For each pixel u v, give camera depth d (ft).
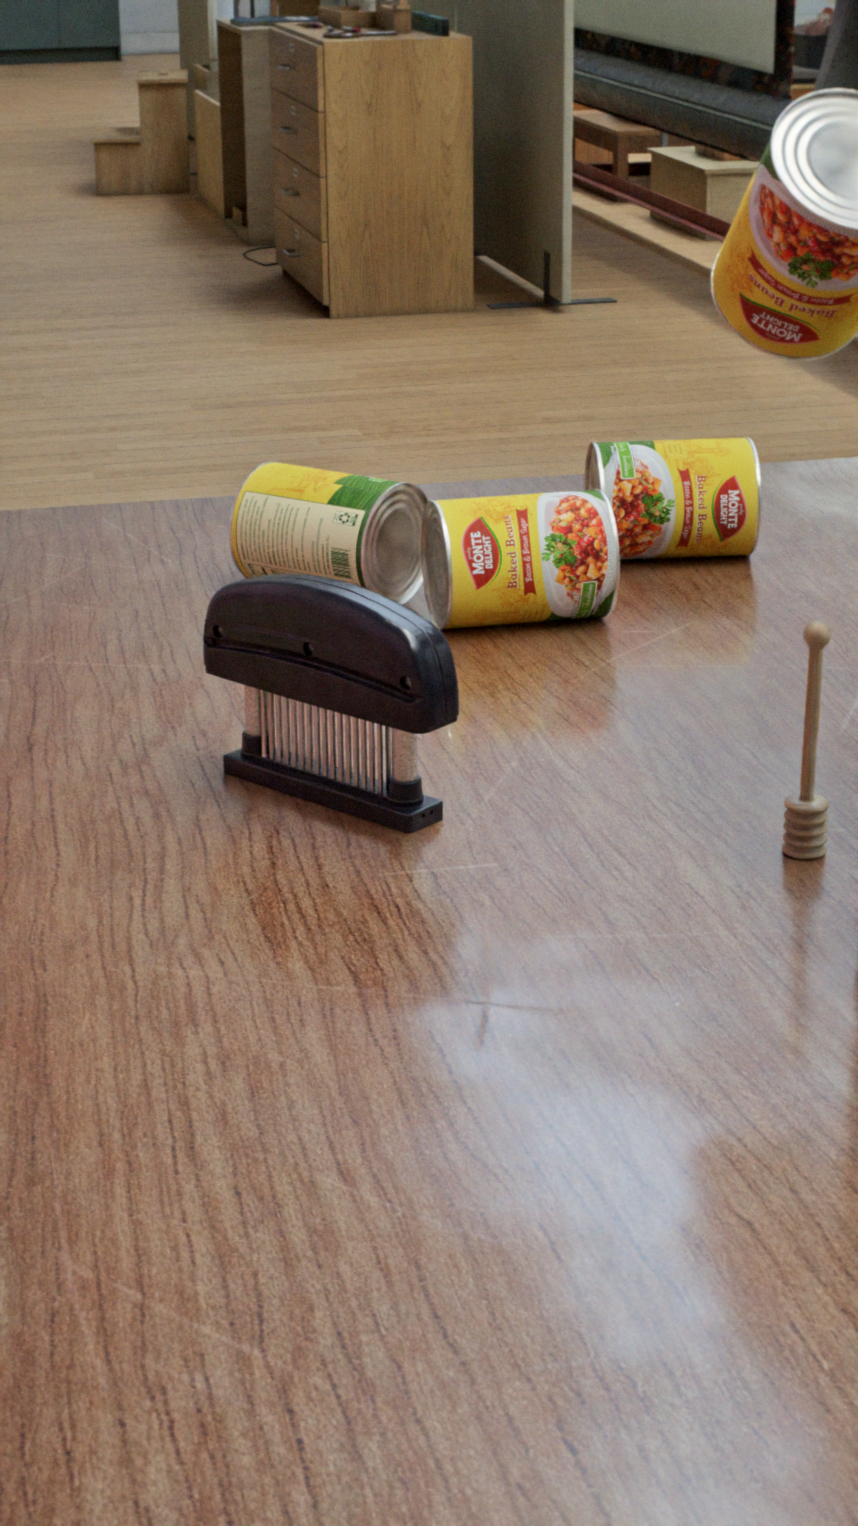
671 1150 2.810
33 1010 3.169
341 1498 2.224
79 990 3.223
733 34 25.193
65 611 4.822
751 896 3.483
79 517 5.497
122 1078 2.991
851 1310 2.499
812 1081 2.962
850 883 3.522
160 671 4.464
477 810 3.805
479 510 4.585
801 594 4.871
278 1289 2.549
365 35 23.210
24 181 33.770
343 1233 2.651
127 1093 2.955
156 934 3.386
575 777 3.934
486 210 26.232
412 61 22.932
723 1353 2.431
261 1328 2.482
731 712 4.218
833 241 3.443
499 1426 2.323
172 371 21.343
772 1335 2.459
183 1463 2.275
